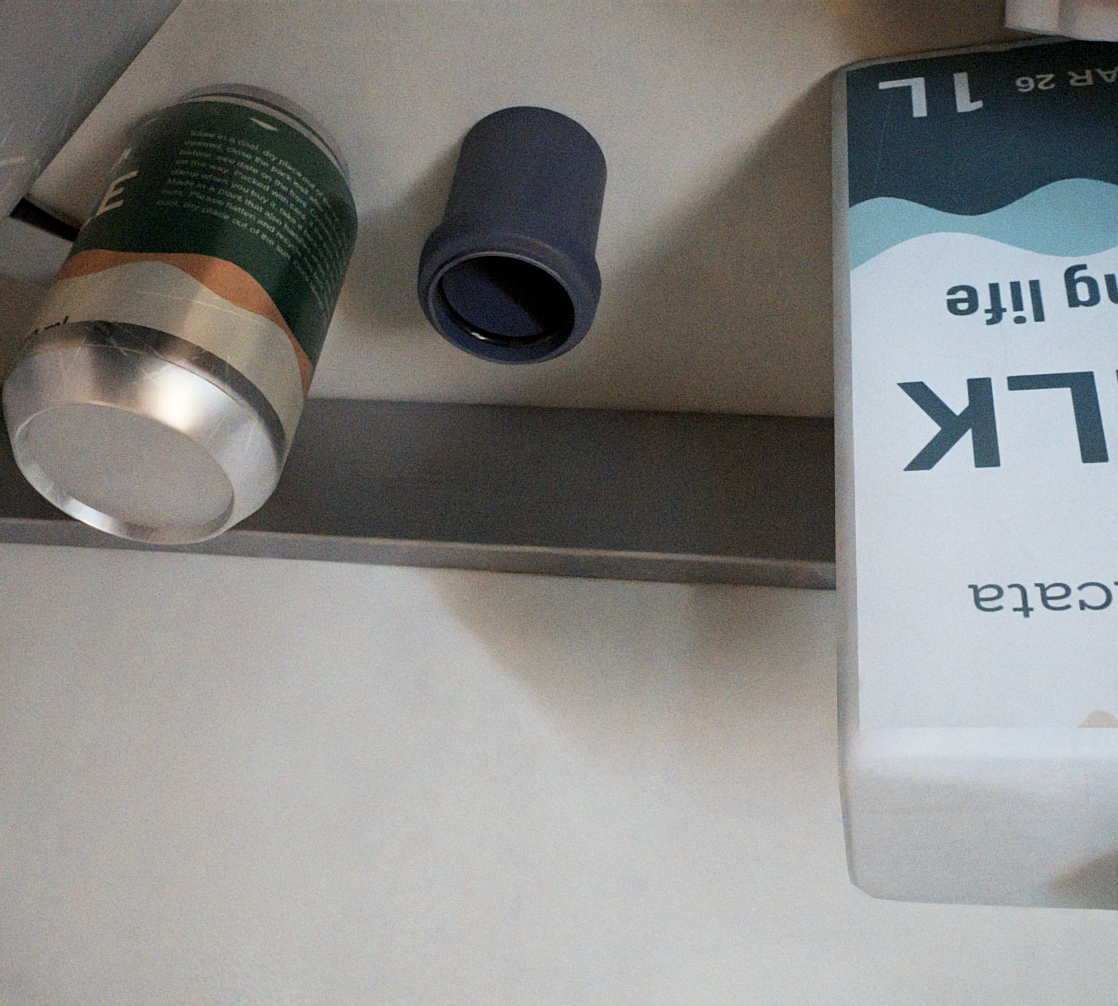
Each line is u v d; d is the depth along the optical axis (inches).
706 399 16.57
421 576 16.22
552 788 14.32
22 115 6.01
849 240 10.98
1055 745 7.79
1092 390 9.35
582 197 12.98
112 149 14.53
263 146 12.81
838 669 8.67
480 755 14.64
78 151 14.61
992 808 8.35
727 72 12.78
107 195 12.52
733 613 15.52
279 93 13.65
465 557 15.91
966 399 9.56
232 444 11.43
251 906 13.77
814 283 14.81
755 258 14.62
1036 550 8.64
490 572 16.17
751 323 15.42
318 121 13.82
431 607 15.92
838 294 10.75
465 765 14.58
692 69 12.81
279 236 12.42
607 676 15.13
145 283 11.43
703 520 15.66
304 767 14.72
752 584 15.60
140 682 15.60
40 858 14.30
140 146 12.84
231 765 14.82
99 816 14.56
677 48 12.64
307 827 14.27
